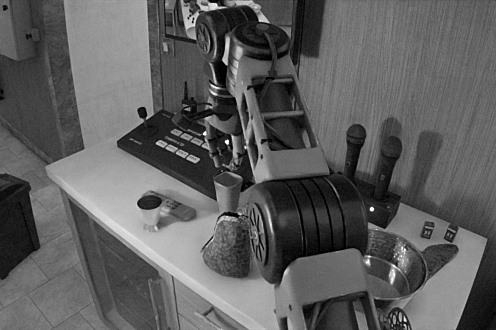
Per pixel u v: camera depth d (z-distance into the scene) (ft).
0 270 6.058
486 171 2.971
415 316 2.452
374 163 3.656
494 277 3.236
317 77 3.690
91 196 3.512
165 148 4.106
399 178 3.541
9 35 7.262
